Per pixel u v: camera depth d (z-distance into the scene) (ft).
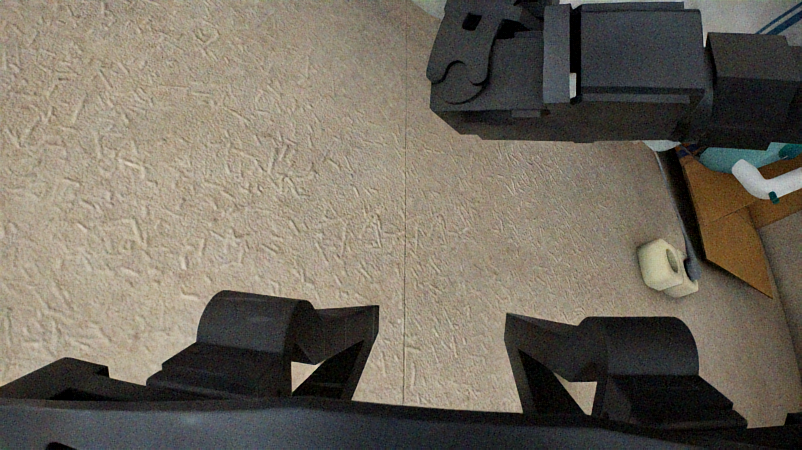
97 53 0.904
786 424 0.182
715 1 1.376
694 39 0.422
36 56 0.811
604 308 1.699
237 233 0.950
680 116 0.477
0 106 0.733
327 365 0.420
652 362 0.239
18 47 0.791
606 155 2.348
